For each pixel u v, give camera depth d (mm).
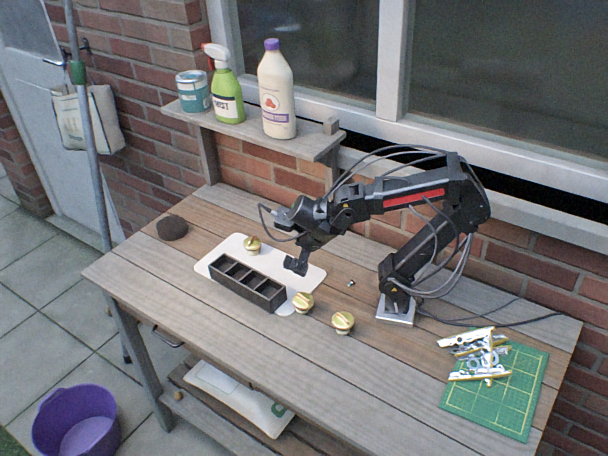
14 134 2756
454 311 1258
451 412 1047
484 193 1026
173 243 1517
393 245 1467
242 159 1654
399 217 1395
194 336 1239
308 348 1194
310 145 1269
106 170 2253
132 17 1589
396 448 995
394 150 1342
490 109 2566
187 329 1257
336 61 2744
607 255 1100
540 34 2320
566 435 1474
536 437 996
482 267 1321
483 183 1205
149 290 1369
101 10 1660
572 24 2221
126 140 2014
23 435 1982
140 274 1420
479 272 1335
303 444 1663
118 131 1911
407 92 1328
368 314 1265
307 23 2422
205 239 1523
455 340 1162
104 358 2255
